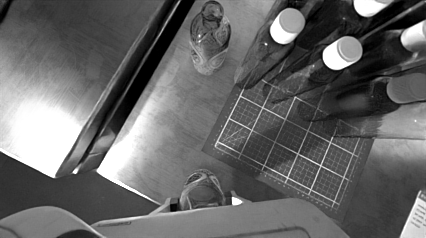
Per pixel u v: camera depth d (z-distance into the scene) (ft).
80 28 0.854
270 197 0.945
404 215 0.972
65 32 0.848
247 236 0.350
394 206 0.975
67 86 0.821
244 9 1.053
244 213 0.420
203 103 0.980
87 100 0.819
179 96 0.977
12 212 3.534
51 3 0.860
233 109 0.977
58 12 0.857
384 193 0.980
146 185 0.918
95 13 0.866
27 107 0.802
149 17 0.880
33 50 0.831
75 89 0.822
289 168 0.958
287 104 0.996
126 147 0.933
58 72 0.826
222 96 0.990
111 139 1.074
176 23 1.144
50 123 0.800
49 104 0.809
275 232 0.355
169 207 0.556
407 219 0.971
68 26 0.852
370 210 0.965
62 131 0.799
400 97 0.516
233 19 1.043
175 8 1.037
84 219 3.590
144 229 0.390
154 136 0.947
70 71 0.830
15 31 0.836
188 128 0.961
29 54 0.828
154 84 0.977
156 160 0.934
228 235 0.349
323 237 0.319
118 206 3.650
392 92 0.527
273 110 0.988
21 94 0.807
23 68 0.820
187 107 0.973
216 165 0.948
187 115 0.968
